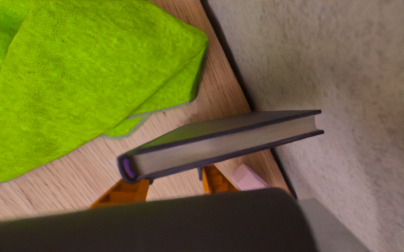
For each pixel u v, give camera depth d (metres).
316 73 0.125
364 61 0.088
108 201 0.093
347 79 0.103
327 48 0.105
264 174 0.329
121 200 0.095
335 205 0.213
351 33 0.087
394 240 0.140
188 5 0.252
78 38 0.196
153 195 0.269
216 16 0.268
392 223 0.132
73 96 0.210
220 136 0.102
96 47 0.204
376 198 0.134
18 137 0.198
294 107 0.183
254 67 0.229
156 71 0.229
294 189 0.371
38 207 0.229
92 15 0.198
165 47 0.231
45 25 0.182
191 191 0.288
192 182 0.286
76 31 0.194
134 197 0.096
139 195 0.094
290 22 0.123
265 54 0.182
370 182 0.131
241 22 0.197
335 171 0.171
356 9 0.079
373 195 0.136
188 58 0.236
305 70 0.135
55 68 0.195
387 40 0.074
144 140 0.255
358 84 0.098
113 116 0.226
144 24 0.223
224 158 0.105
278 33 0.143
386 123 0.094
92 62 0.207
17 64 0.185
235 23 0.214
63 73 0.200
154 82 0.229
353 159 0.136
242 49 0.237
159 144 0.092
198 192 0.292
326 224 0.070
